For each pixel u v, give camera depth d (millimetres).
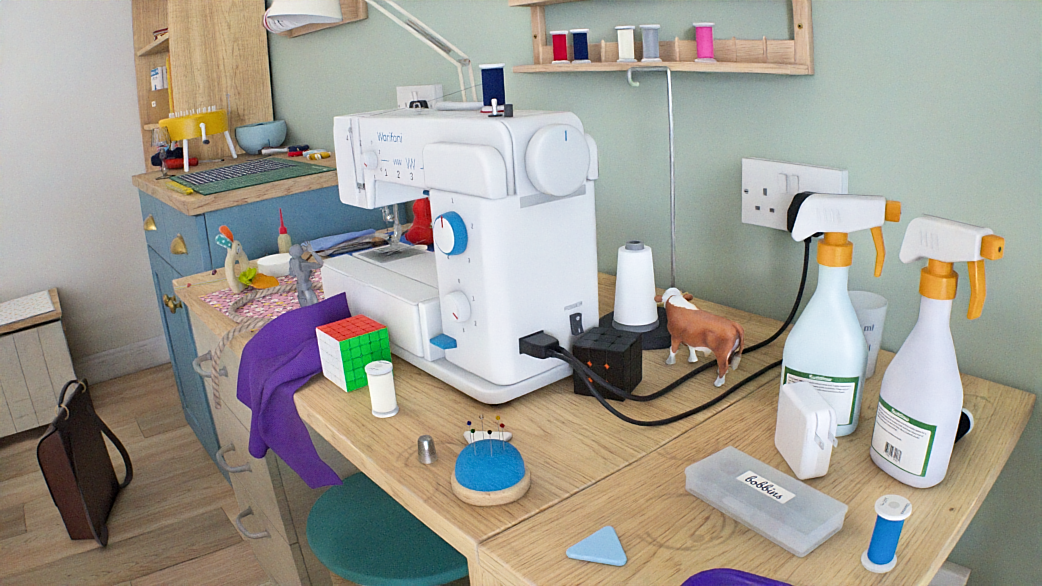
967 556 741
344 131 921
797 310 904
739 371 771
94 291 2541
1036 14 551
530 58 1195
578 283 758
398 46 1514
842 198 566
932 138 697
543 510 558
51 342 2110
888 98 728
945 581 747
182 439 2152
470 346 749
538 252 714
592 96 1105
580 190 733
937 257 483
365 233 1385
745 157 913
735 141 919
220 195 1323
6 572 1390
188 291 1191
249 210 1374
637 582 462
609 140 1101
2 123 2150
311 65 1892
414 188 943
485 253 689
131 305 2657
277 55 2080
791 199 846
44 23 2168
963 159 672
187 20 1894
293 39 1958
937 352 494
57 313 2102
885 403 542
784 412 586
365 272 909
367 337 783
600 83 1085
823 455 545
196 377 1712
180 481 1904
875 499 515
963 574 731
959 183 683
